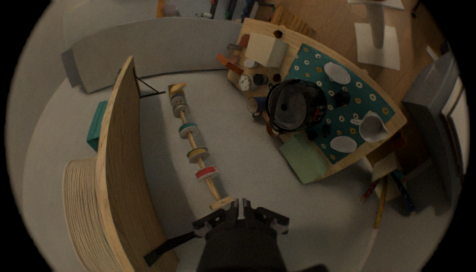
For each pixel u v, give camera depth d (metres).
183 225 0.288
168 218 0.287
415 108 0.190
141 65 0.575
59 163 0.170
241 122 0.618
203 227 0.130
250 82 0.576
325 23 0.686
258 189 0.427
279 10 0.537
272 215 0.142
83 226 0.061
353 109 0.278
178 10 0.885
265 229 0.114
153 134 0.448
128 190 0.185
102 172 0.124
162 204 0.308
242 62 0.664
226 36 0.702
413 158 0.322
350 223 0.379
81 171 0.118
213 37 0.671
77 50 0.187
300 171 0.444
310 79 0.377
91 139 0.178
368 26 0.360
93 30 0.407
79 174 0.112
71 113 0.320
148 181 0.336
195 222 0.129
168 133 0.472
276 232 0.107
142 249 0.111
